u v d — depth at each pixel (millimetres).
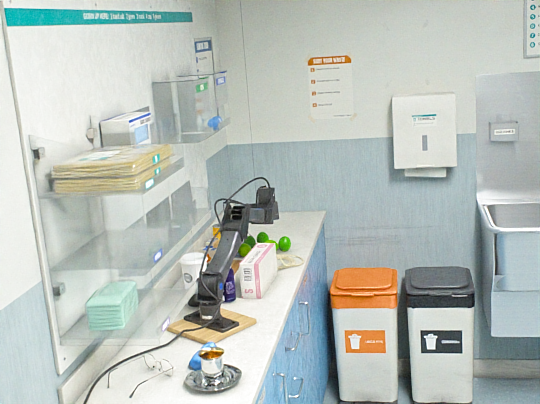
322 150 3550
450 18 3310
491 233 3085
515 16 3264
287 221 3455
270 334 2200
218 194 3417
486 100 3366
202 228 3133
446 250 3571
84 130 1985
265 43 3470
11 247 1624
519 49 3295
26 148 1679
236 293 2562
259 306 2427
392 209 3565
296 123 3539
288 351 2473
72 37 1931
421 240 3579
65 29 1892
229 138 3611
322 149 3549
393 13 3345
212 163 3329
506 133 3316
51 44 1814
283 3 3412
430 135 3326
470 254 3557
